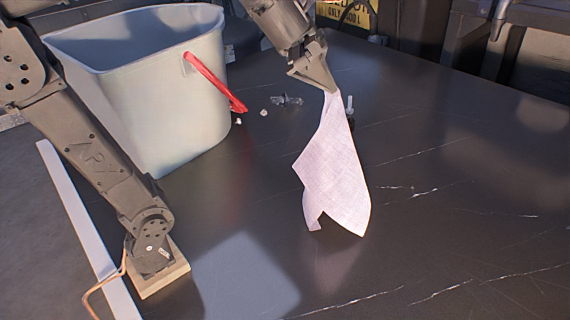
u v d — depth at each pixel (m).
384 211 0.688
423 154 0.810
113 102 0.665
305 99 1.031
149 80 0.683
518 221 0.650
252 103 1.033
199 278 0.600
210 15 0.888
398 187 0.735
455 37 1.448
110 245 0.666
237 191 0.756
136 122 0.700
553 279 0.561
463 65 1.927
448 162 0.784
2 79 0.346
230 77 1.170
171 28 0.935
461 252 0.608
